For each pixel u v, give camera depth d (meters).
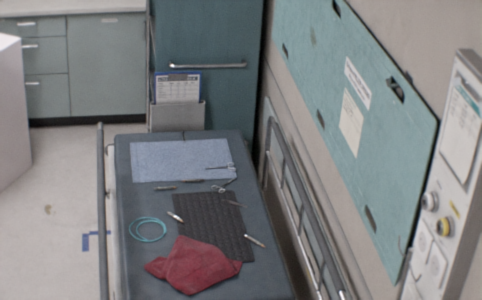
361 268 2.433
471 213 1.553
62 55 4.730
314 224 2.618
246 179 3.328
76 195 4.390
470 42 1.606
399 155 1.982
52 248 3.956
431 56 1.825
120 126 5.104
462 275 1.653
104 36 4.712
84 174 4.583
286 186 3.466
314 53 2.771
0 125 4.194
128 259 2.816
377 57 2.124
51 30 4.623
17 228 4.078
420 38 1.887
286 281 2.763
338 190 2.668
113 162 3.545
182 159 3.430
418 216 1.950
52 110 4.928
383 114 2.093
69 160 4.707
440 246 1.705
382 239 2.117
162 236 2.944
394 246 2.025
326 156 2.805
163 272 2.722
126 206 3.104
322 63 2.673
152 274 2.752
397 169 1.999
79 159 4.724
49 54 4.709
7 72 4.125
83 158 4.737
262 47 3.885
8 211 4.205
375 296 2.299
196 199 3.171
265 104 3.746
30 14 4.513
